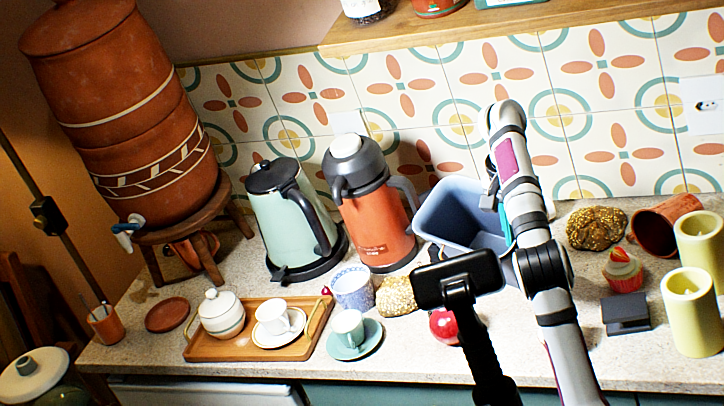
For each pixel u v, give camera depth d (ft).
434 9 5.885
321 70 7.265
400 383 6.647
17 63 8.262
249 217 8.391
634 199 7.038
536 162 7.138
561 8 5.539
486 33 5.709
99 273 9.582
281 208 7.258
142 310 7.875
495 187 5.443
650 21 6.242
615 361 5.999
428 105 7.145
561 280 4.654
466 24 5.749
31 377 7.941
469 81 6.914
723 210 6.684
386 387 6.719
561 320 4.661
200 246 7.625
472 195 6.309
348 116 7.396
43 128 8.626
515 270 4.713
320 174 7.873
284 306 7.009
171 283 8.026
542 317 4.686
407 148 7.436
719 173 6.727
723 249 5.997
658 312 6.185
